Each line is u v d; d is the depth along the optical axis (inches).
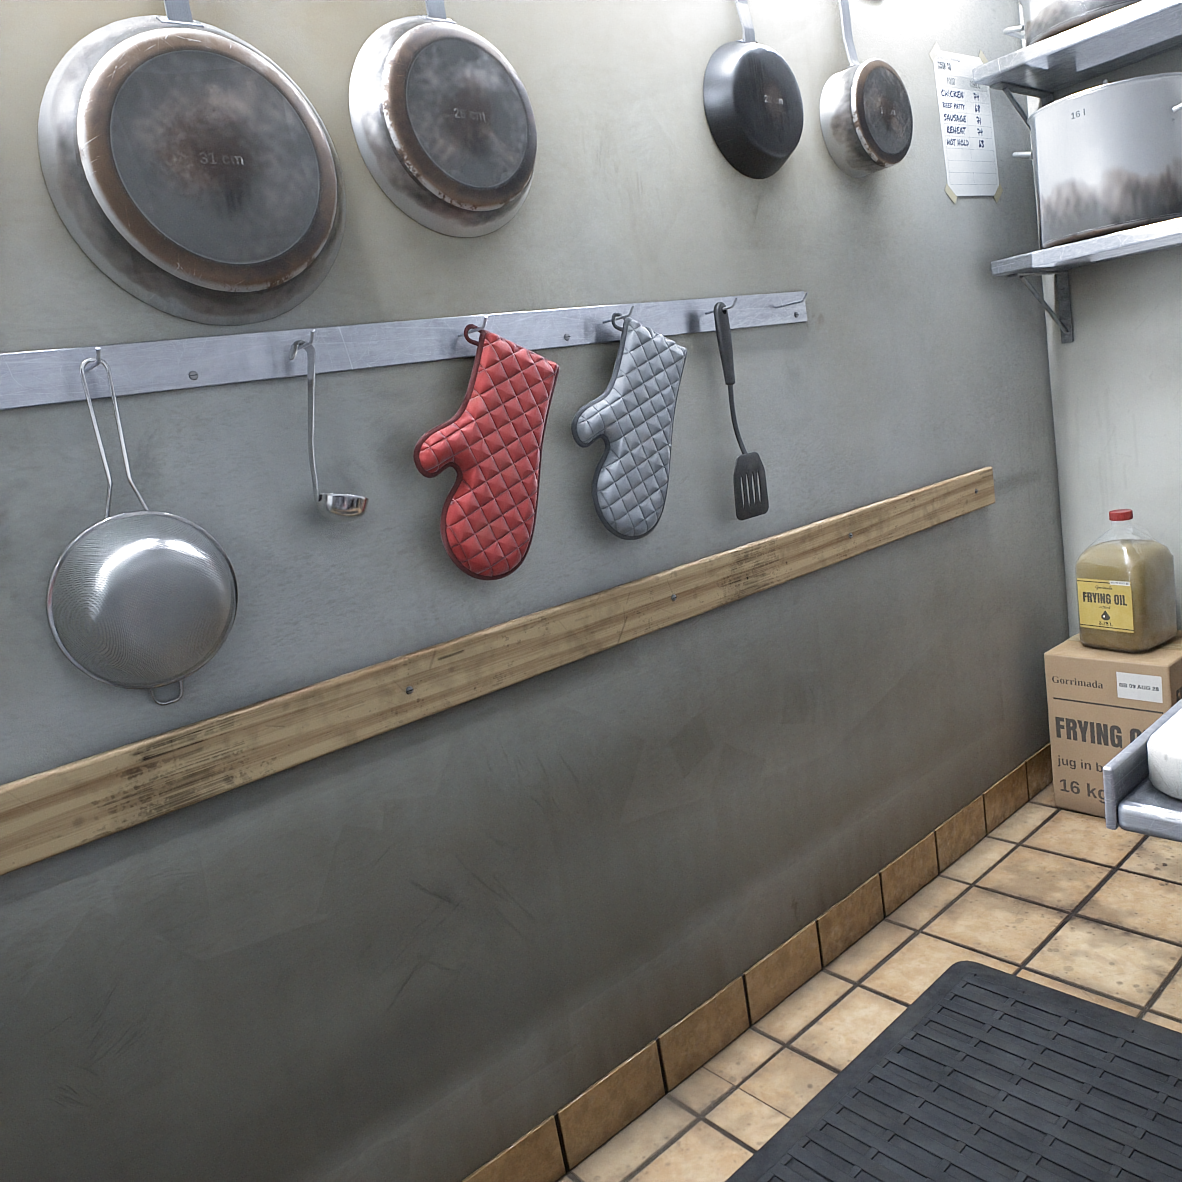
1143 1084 50.78
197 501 38.37
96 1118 36.68
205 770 38.29
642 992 55.61
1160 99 66.09
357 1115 43.99
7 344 33.84
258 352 39.52
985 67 72.30
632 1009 55.14
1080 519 86.94
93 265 35.54
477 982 48.07
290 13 39.94
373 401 43.18
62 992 35.78
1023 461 83.13
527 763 49.58
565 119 49.53
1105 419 83.11
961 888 73.75
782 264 61.17
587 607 50.86
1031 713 85.96
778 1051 59.25
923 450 72.68
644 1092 55.66
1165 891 68.61
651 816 55.51
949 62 73.14
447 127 42.75
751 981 61.55
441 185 42.82
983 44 76.43
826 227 63.98
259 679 40.29
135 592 33.57
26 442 34.36
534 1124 50.73
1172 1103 49.30
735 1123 53.77
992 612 80.56
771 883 62.88
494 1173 48.86
